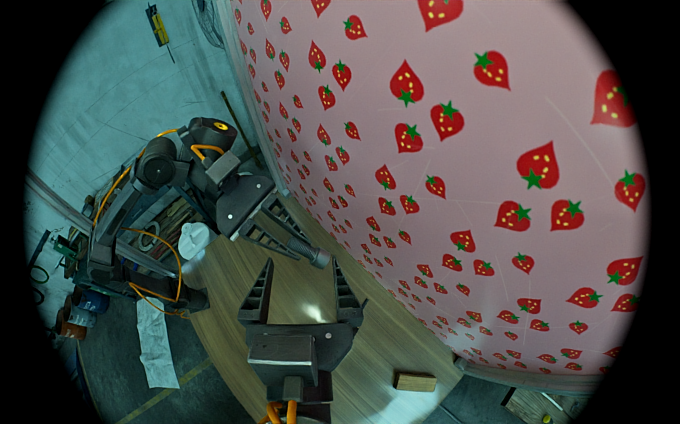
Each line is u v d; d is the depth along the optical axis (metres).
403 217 0.286
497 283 0.194
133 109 0.889
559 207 0.094
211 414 0.831
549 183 0.094
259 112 0.467
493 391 0.851
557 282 0.116
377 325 0.522
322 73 0.215
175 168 0.218
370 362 0.465
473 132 0.129
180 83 1.073
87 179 0.799
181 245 1.167
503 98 0.092
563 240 0.099
